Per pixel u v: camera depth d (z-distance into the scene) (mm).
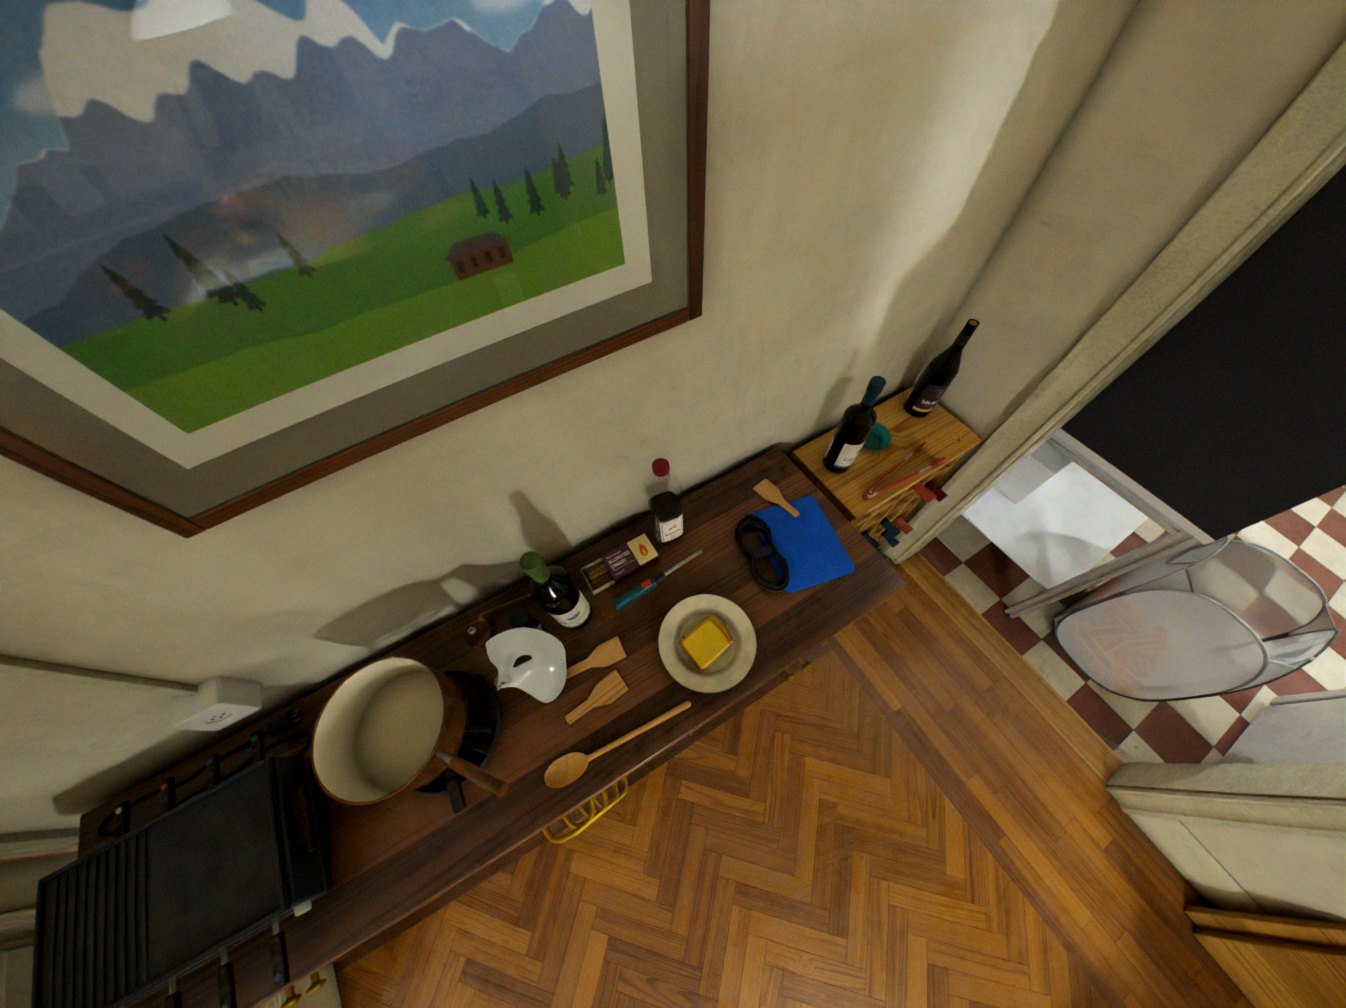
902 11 445
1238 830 1031
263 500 473
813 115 489
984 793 1374
